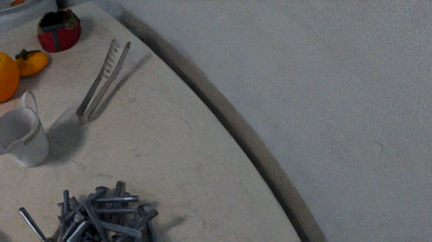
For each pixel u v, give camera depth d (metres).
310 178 0.353
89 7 0.543
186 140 0.391
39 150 0.364
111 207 0.357
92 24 0.511
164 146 0.391
